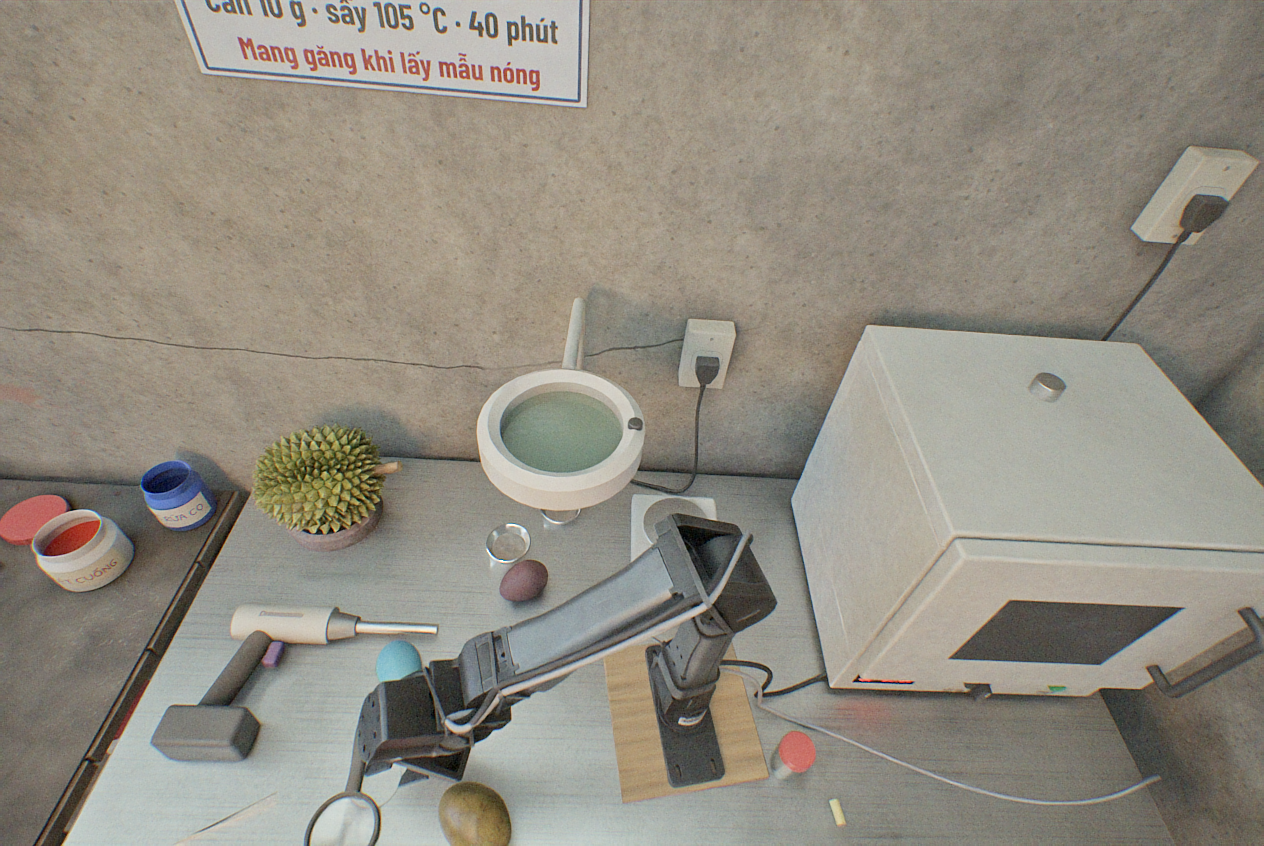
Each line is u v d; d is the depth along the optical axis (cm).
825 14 68.2
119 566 108.9
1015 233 86.8
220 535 119.6
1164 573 63.9
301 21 68.7
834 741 89.1
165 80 73.4
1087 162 79.7
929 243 88.0
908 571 72.0
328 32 69.4
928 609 69.5
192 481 113.9
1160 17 68.3
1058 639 74.6
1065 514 66.6
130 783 78.9
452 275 92.1
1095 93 73.8
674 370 105.1
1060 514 66.5
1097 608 69.1
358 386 108.0
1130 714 119.6
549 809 80.5
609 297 94.7
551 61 71.4
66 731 92.7
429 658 92.7
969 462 70.8
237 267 91.3
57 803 86.7
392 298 95.0
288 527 99.6
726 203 83.9
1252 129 76.7
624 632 53.5
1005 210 84.4
